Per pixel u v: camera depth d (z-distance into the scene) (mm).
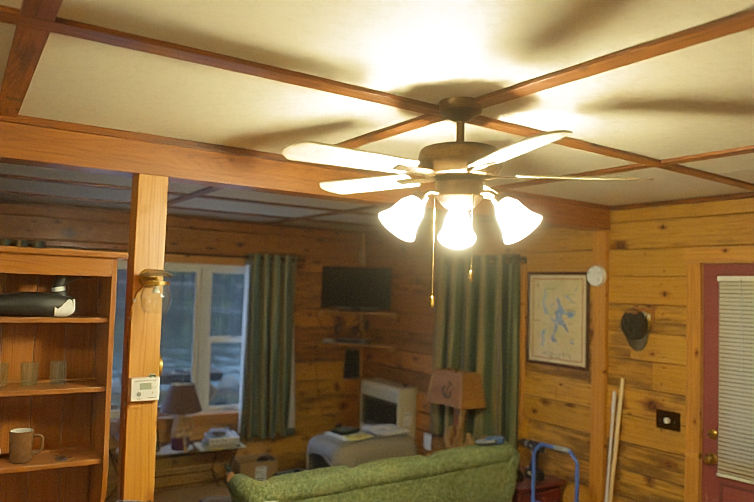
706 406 3618
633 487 3970
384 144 2613
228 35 1496
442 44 1516
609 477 4121
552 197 3884
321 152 1704
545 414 4603
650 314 3924
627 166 2859
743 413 3416
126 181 3798
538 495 4139
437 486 3558
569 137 2381
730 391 3486
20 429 2209
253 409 5948
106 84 1897
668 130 2233
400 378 6090
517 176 1969
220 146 2702
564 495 4410
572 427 4396
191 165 2653
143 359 2513
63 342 2407
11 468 2093
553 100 1933
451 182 1906
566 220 3989
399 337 6145
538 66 1642
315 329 6405
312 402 6354
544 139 1471
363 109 2102
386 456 4833
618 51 1510
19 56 1623
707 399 3617
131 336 2491
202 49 1591
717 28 1325
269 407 5937
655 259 3954
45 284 2379
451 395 4806
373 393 6100
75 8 1357
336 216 5409
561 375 4509
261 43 1542
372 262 6618
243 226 6012
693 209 3764
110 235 5332
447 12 1337
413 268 6029
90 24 1441
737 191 3471
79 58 1673
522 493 4085
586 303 4337
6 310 2123
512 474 3883
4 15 1361
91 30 1443
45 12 1346
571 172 3090
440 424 5374
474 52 1561
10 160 2315
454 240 2121
